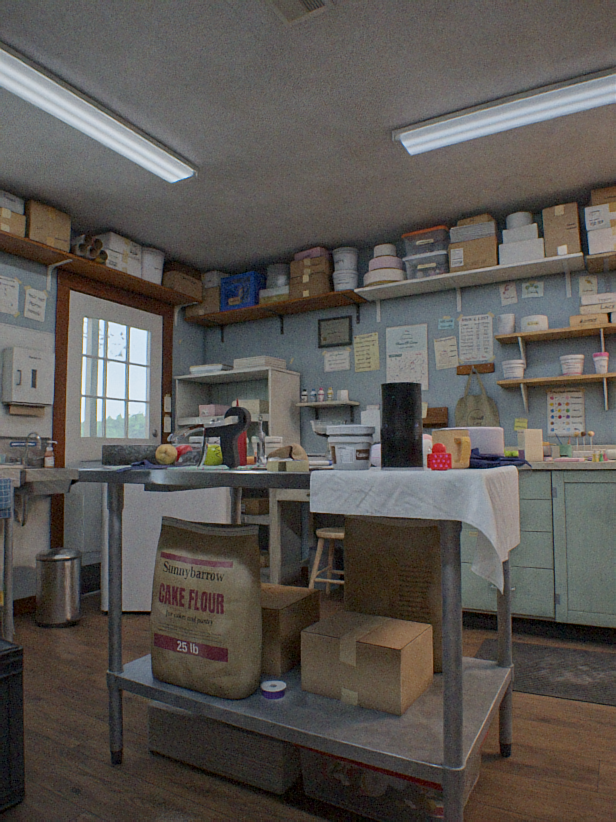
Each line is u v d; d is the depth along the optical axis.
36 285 3.298
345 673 1.405
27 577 3.144
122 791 1.436
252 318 4.377
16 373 3.039
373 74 2.092
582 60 1.984
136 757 1.612
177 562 1.553
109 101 2.227
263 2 1.728
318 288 3.797
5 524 2.526
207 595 1.474
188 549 1.558
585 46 1.909
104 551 3.125
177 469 1.517
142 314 4.069
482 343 3.495
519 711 1.879
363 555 1.719
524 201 3.197
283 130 2.474
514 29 1.839
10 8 1.702
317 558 3.345
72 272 3.512
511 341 3.340
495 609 2.711
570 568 2.551
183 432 1.510
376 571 1.687
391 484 1.125
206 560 1.508
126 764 1.571
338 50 1.958
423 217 3.435
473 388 3.507
